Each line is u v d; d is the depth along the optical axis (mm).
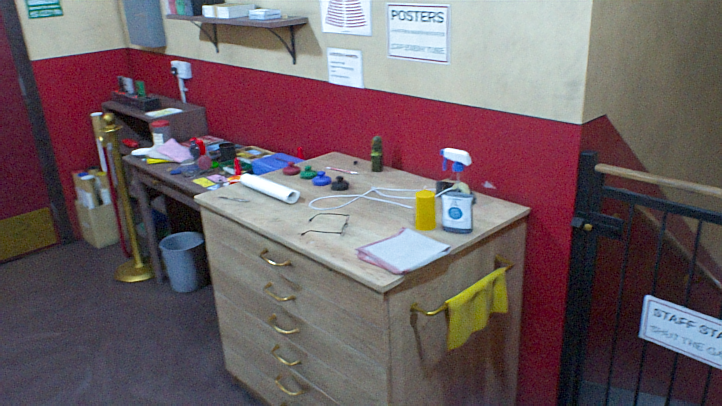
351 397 1923
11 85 3615
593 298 2229
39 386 2695
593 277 1987
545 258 2069
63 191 3959
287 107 2903
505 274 1897
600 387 2461
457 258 1846
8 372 2799
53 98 3791
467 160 1799
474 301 1816
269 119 3046
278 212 2114
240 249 2179
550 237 2029
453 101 2159
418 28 2173
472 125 2128
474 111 2104
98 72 3937
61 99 3825
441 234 1890
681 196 2611
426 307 1799
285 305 2059
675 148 2419
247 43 2989
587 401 2400
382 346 1719
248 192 2307
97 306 3302
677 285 2887
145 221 3336
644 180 1746
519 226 2054
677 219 2650
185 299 3326
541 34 1836
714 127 2682
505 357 2221
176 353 2872
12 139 3691
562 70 1821
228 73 3199
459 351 1990
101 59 3930
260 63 2959
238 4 2821
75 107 3894
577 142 1855
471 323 1836
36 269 3741
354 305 1760
